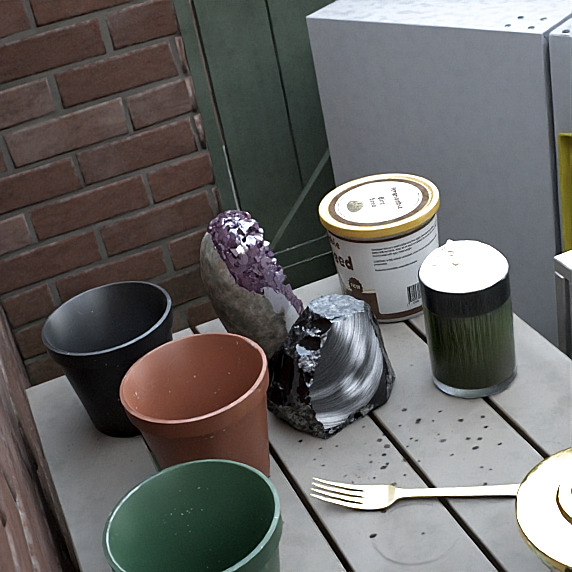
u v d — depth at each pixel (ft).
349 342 2.815
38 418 3.217
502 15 4.631
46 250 6.216
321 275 6.945
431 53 4.774
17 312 6.316
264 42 6.167
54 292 6.362
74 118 5.930
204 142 6.287
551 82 4.504
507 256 5.102
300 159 6.594
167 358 2.801
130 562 2.263
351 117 5.314
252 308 3.071
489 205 5.012
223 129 6.313
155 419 2.511
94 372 2.874
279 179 6.601
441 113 4.917
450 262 2.761
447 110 4.884
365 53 5.034
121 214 6.301
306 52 6.293
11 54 5.645
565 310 3.290
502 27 4.491
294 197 6.697
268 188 6.600
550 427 2.739
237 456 2.610
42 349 6.490
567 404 2.806
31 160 5.940
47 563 2.306
